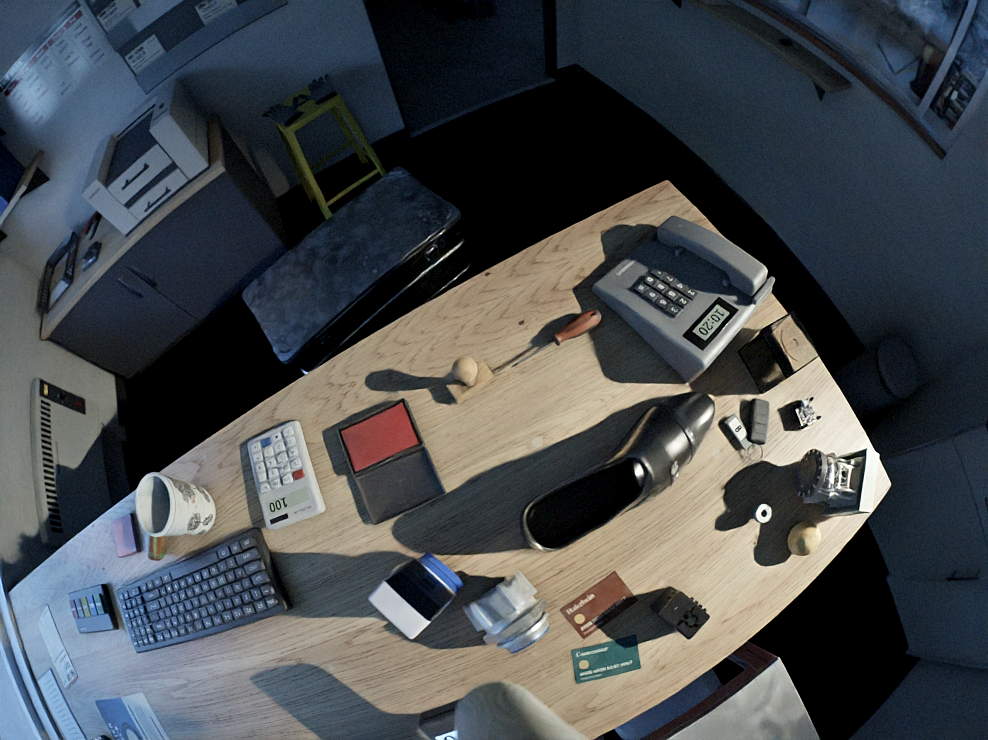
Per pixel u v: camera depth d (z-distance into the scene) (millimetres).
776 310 577
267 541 533
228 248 1555
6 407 852
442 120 2168
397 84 2389
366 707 431
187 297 1605
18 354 1005
